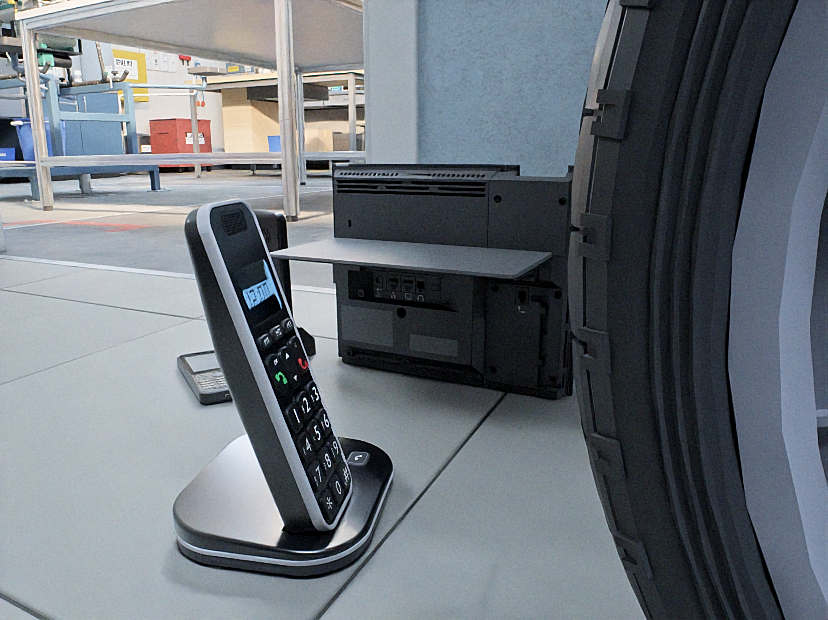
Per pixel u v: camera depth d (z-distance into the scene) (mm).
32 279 1083
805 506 120
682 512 126
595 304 129
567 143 708
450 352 562
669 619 134
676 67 108
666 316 120
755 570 124
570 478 413
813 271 117
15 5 2807
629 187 117
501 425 495
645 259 119
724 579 125
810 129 104
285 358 326
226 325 300
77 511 373
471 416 513
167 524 361
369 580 314
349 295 600
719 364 119
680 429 122
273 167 7667
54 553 331
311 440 332
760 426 119
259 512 340
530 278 520
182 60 7423
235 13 2310
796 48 102
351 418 510
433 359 572
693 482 124
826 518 123
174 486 404
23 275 1120
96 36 2564
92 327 779
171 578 314
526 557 332
